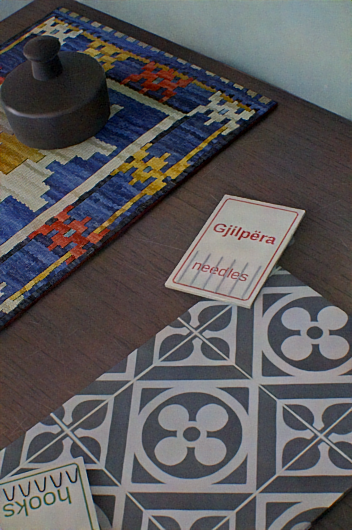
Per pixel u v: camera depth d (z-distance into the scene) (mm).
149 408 521
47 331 576
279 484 477
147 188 649
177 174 654
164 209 637
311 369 524
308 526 459
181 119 697
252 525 463
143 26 796
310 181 636
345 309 556
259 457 490
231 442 499
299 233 604
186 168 657
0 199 663
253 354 537
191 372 535
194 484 484
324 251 590
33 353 566
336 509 466
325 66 659
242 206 622
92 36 794
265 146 668
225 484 481
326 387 514
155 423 514
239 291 566
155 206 641
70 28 808
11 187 670
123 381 537
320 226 606
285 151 661
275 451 491
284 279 573
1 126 723
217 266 585
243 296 562
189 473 489
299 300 560
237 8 689
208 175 655
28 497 488
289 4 645
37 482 494
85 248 616
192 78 731
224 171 656
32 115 669
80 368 553
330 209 615
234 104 700
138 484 488
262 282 568
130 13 797
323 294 566
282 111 693
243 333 549
